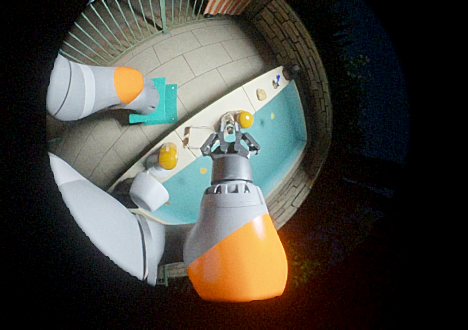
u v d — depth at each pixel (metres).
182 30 0.874
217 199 0.090
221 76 1.205
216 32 1.099
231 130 0.260
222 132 0.242
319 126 1.670
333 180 2.412
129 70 0.180
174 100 0.972
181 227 0.078
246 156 0.184
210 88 1.155
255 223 0.060
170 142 0.520
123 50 0.526
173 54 0.898
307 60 1.158
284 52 1.432
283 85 0.986
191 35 0.950
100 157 0.445
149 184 0.239
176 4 0.677
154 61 0.802
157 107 0.580
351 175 1.332
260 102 0.831
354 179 1.162
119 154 0.639
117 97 0.154
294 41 1.090
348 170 1.518
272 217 1.062
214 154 0.190
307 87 1.515
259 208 0.081
